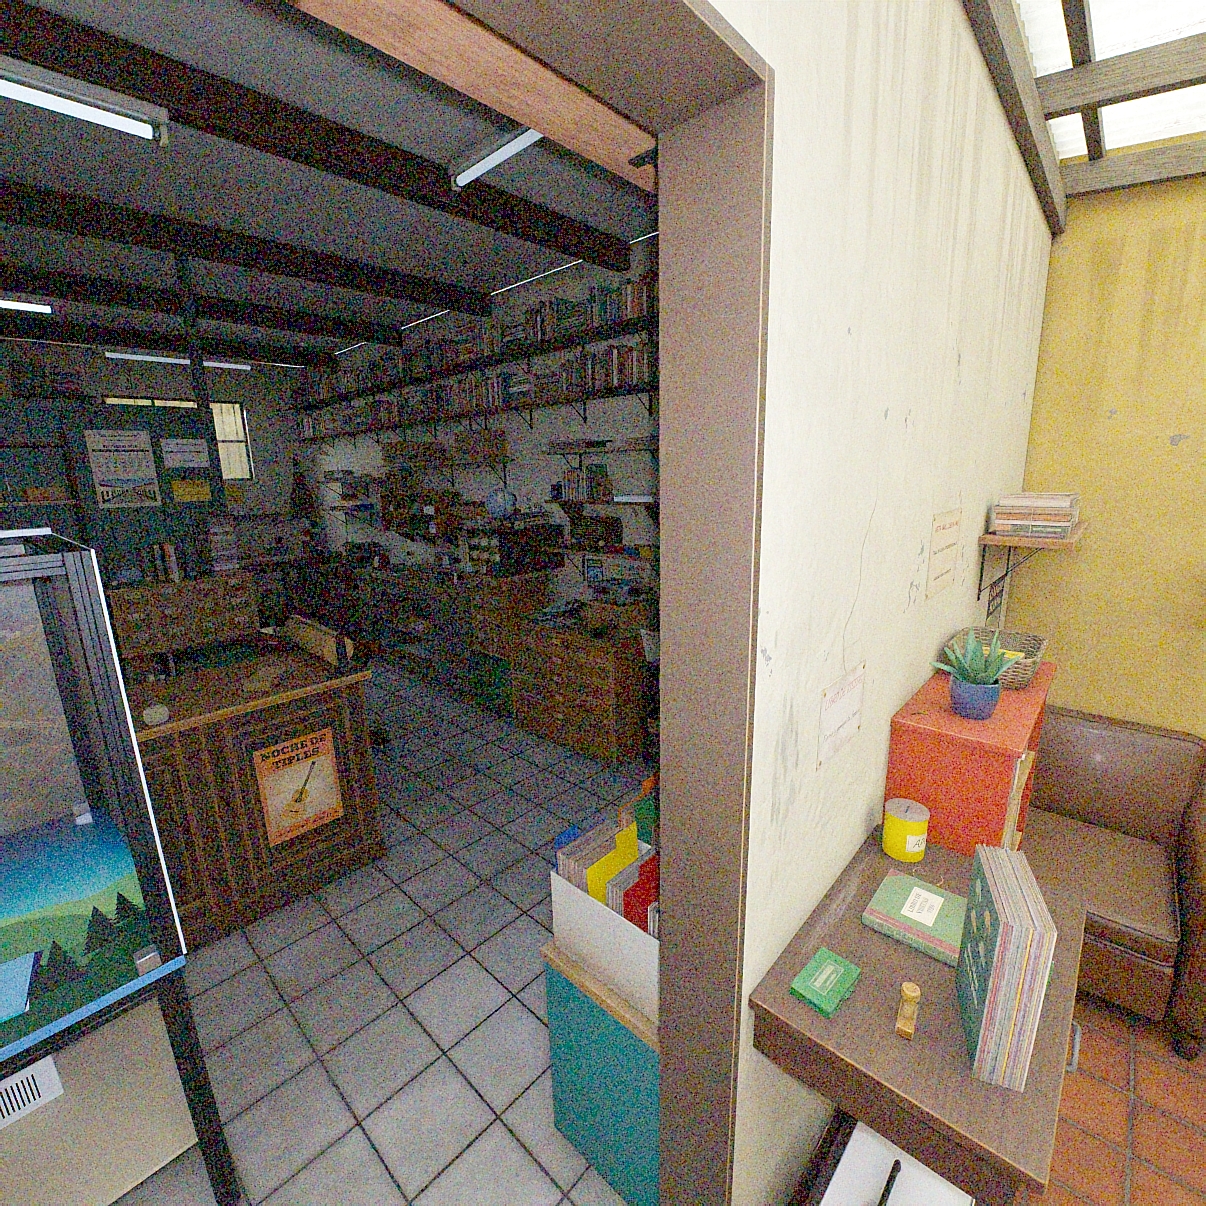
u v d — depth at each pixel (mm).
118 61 1747
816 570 894
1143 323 2075
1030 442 2375
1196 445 2038
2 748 1632
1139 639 2245
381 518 6416
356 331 5157
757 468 690
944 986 932
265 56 1864
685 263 703
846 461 926
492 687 4370
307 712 2411
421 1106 1636
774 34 619
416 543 5983
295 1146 1532
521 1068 1744
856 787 1209
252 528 7015
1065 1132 1516
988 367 1626
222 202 2859
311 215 3048
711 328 695
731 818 808
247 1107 1631
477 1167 1483
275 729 2322
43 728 1698
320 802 2497
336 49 1848
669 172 695
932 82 1004
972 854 1273
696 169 670
